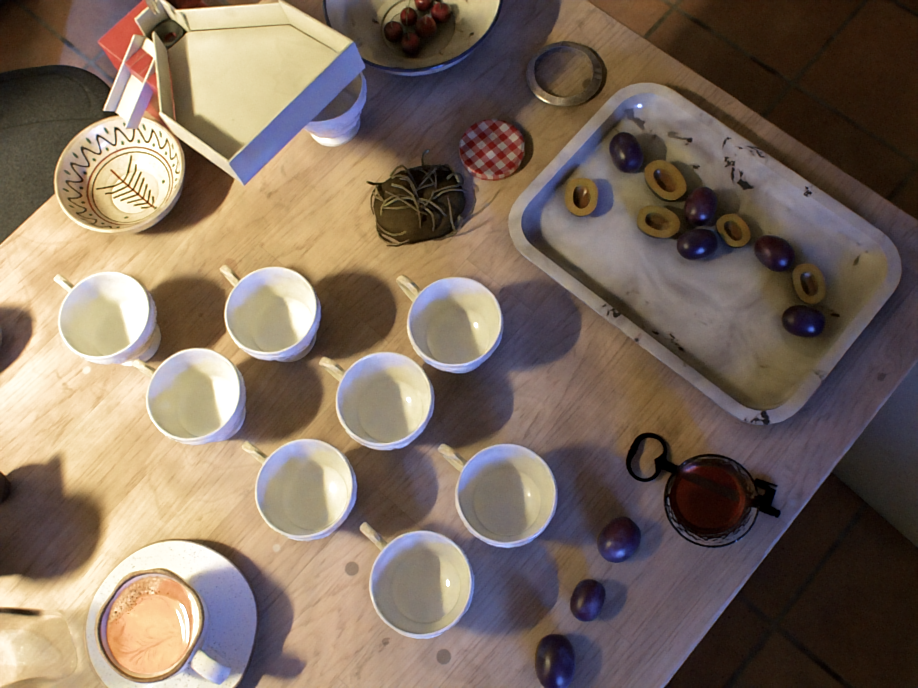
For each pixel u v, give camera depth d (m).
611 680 0.858
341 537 0.912
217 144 0.870
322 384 0.962
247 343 0.929
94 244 1.027
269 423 0.952
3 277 1.021
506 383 0.950
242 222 1.024
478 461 0.868
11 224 1.449
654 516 0.901
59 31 2.155
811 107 1.979
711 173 1.006
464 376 0.955
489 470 0.889
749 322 0.952
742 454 0.914
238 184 1.039
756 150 0.989
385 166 1.035
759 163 0.986
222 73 0.910
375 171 1.033
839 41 2.025
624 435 0.927
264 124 0.868
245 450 0.873
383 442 0.899
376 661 0.875
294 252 1.009
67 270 1.019
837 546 1.703
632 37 1.066
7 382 0.983
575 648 0.868
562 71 1.058
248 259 1.010
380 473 0.930
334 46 0.882
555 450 0.926
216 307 0.995
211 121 0.885
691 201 0.966
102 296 0.958
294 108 0.837
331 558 0.907
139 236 1.026
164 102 0.882
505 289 0.982
